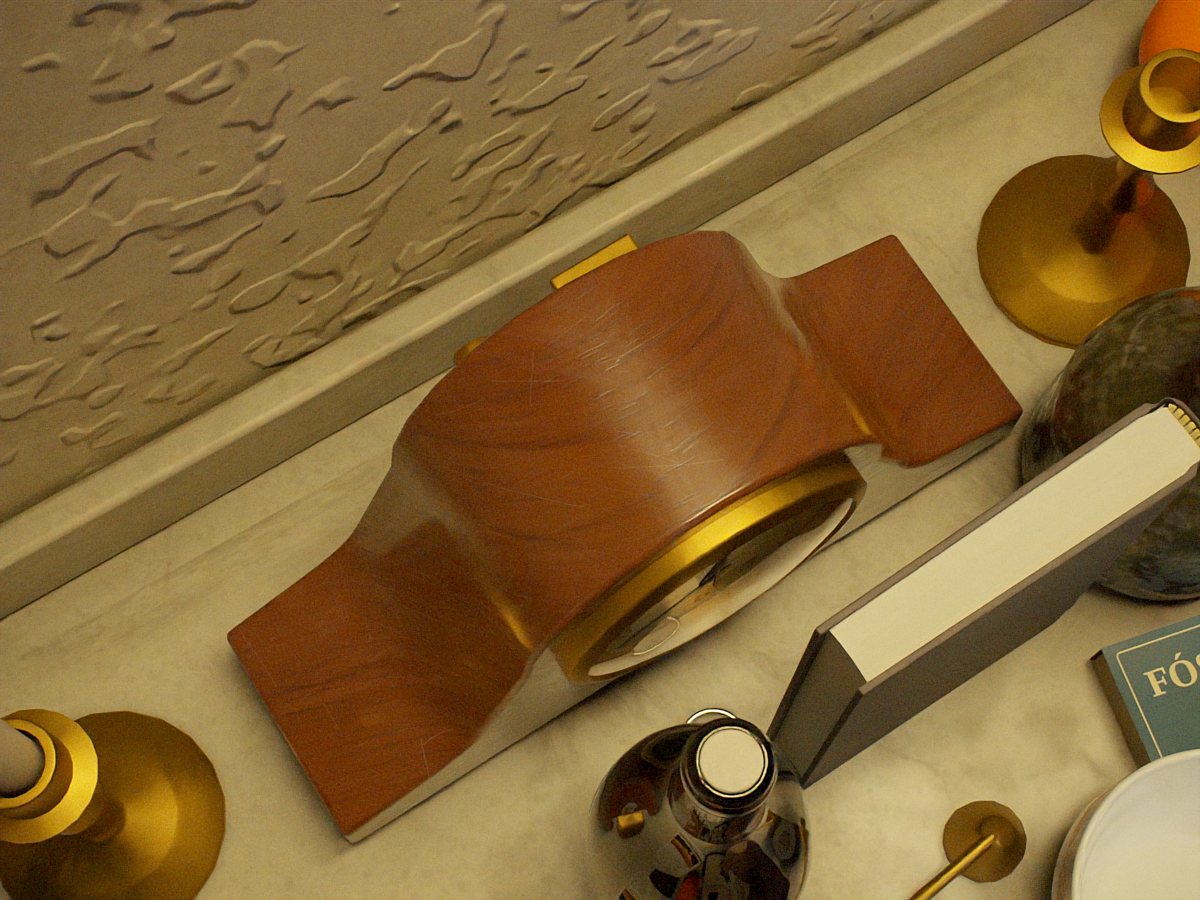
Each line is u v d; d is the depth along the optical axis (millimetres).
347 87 731
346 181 792
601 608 759
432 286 917
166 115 681
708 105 925
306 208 794
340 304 889
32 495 886
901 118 1007
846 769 916
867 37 960
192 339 839
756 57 908
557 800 911
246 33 665
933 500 952
